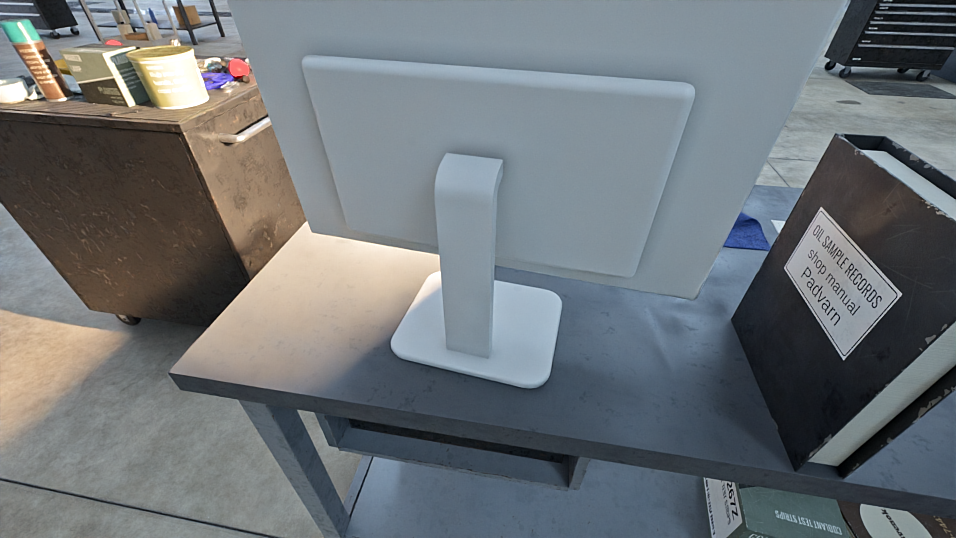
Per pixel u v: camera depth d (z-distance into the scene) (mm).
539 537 1020
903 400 374
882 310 362
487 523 1044
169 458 1395
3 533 1219
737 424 496
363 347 587
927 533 895
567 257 486
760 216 863
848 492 454
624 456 487
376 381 542
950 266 308
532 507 1074
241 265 1403
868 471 452
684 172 404
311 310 644
